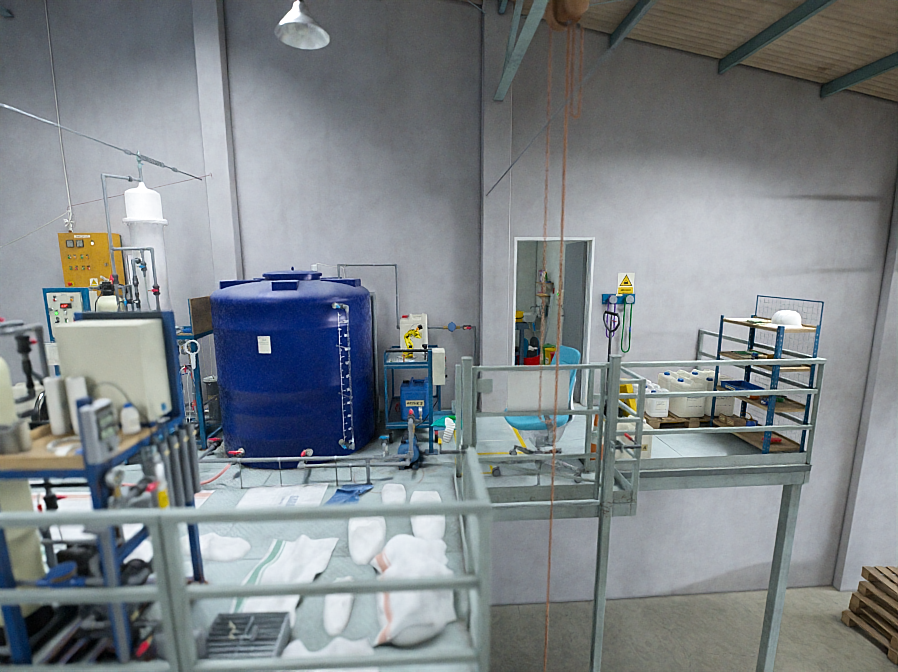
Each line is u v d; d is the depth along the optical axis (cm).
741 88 482.9
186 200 470.0
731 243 511.4
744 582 590.5
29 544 192.9
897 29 379.1
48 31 434.5
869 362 546.8
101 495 162.0
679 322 523.8
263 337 352.8
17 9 430.3
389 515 148.6
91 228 469.1
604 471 308.4
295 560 249.4
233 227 462.5
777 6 379.3
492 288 484.4
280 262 486.4
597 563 320.9
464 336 511.9
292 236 482.5
